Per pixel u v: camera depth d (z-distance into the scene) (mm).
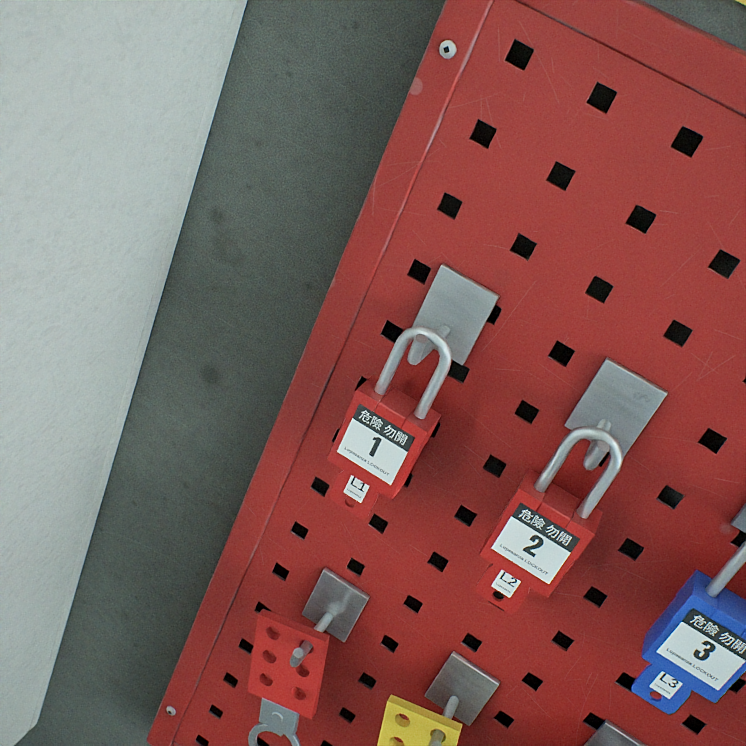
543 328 431
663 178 384
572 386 436
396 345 427
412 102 413
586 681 499
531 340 436
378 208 440
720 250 405
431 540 505
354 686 573
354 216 471
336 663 571
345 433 448
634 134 382
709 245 387
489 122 404
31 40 328
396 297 456
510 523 430
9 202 365
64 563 627
